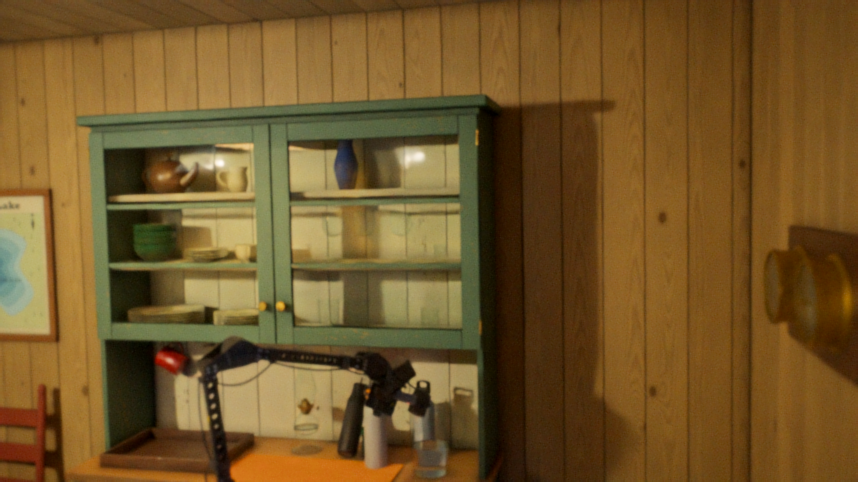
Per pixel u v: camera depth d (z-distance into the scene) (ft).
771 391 6.903
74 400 9.946
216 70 9.171
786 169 6.264
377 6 8.412
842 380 4.805
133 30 9.326
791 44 6.066
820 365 5.306
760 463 7.422
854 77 4.532
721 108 7.826
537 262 8.377
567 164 8.235
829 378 5.084
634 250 8.120
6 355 10.164
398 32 8.599
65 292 9.879
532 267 8.393
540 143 8.290
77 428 9.961
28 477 10.197
